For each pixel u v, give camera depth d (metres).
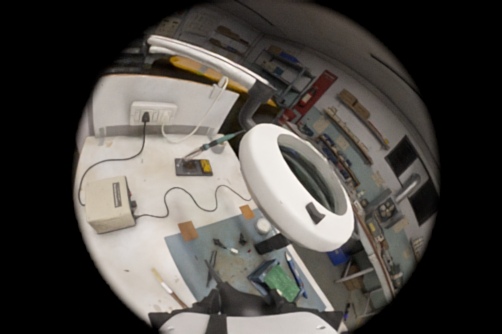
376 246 1.158
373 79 1.247
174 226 0.353
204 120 0.614
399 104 1.090
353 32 0.639
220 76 0.791
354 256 1.880
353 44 0.862
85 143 0.240
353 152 1.881
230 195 0.551
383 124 1.448
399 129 1.262
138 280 0.189
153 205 0.348
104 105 0.238
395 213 1.243
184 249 0.326
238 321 0.054
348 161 1.935
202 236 0.384
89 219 0.135
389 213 1.328
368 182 1.748
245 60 3.166
